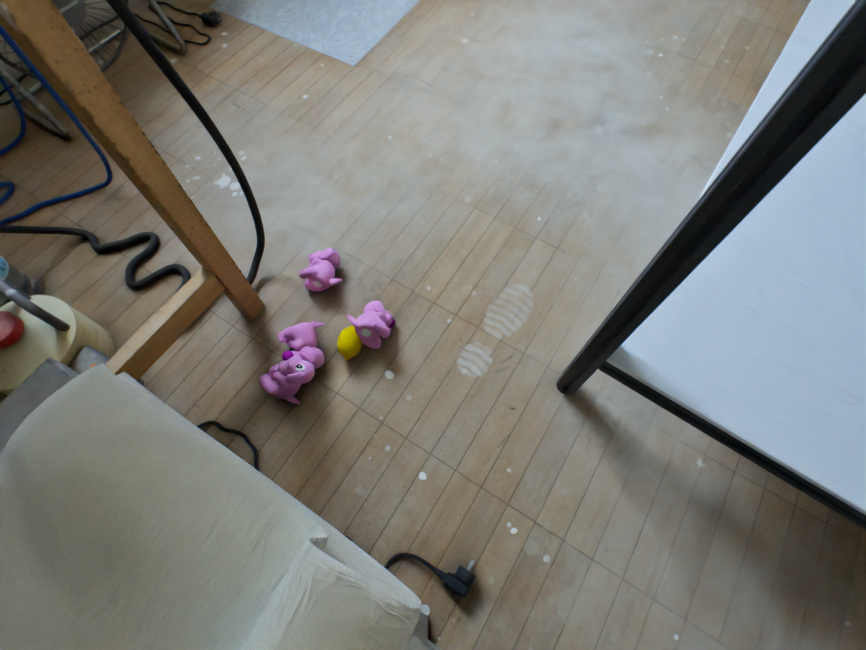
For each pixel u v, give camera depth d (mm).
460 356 1022
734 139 993
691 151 1294
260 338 1037
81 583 422
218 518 428
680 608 819
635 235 1168
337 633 343
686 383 755
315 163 1263
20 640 408
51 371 527
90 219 1175
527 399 981
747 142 408
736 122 1345
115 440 439
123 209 1190
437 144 1298
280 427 951
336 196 1214
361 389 988
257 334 1041
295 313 1065
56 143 1287
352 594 357
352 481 907
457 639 796
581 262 1132
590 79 1421
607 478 913
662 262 539
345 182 1235
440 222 1181
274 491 451
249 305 1015
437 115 1348
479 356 1023
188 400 974
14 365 822
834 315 811
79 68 515
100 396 462
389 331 977
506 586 831
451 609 815
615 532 871
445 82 1409
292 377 914
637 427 957
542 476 914
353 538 863
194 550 417
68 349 860
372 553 852
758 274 846
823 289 834
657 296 587
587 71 1437
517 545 860
